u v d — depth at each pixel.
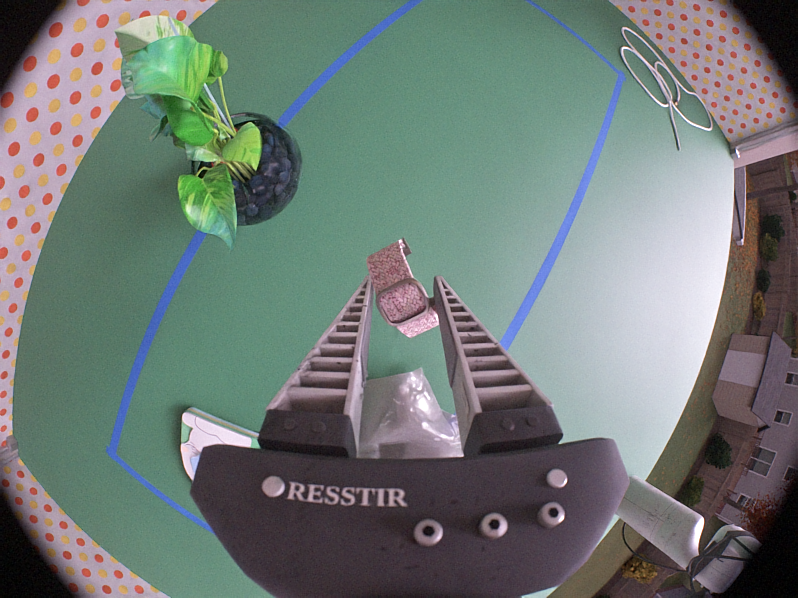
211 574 0.321
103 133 0.303
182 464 0.325
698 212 0.454
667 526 0.268
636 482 0.400
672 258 0.435
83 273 0.304
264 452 0.071
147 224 0.322
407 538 0.052
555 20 0.409
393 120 0.365
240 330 0.341
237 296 0.341
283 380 0.348
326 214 0.355
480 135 0.381
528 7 0.401
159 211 0.325
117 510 0.299
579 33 0.417
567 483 0.061
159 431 0.322
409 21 0.369
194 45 0.105
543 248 0.392
